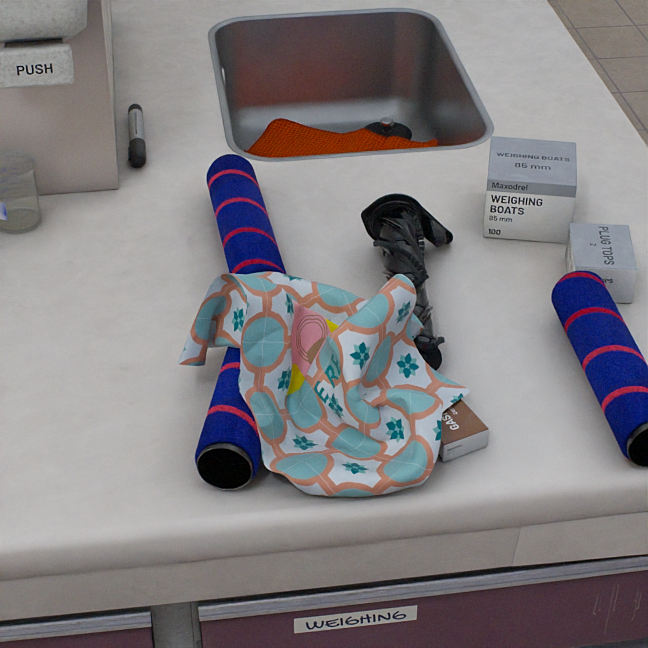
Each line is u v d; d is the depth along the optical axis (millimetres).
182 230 1423
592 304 1234
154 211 1453
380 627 1217
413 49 1898
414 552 1140
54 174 1465
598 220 1445
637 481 1127
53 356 1251
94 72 1403
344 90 1927
